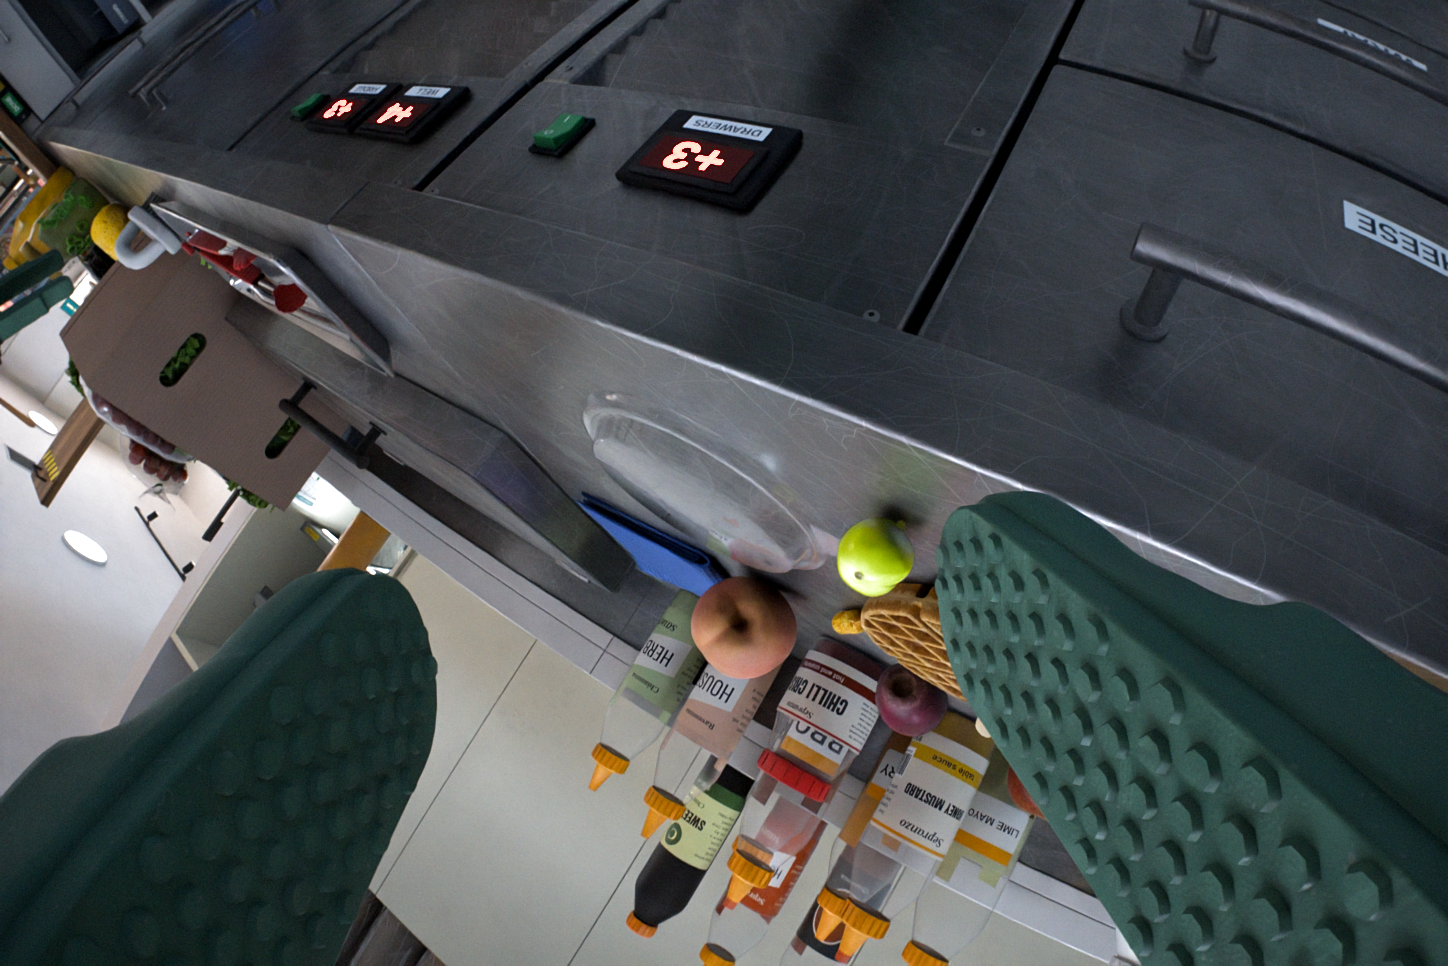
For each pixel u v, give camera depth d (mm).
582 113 362
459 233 285
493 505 634
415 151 386
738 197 287
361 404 592
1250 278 174
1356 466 178
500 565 928
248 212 389
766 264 272
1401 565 141
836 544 317
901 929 1346
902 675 433
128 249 538
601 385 300
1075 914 589
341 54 533
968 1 364
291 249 397
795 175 297
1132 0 331
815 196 287
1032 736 53
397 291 351
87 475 4470
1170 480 169
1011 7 352
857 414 199
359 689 55
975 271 245
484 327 320
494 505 626
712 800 757
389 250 296
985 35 348
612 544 774
